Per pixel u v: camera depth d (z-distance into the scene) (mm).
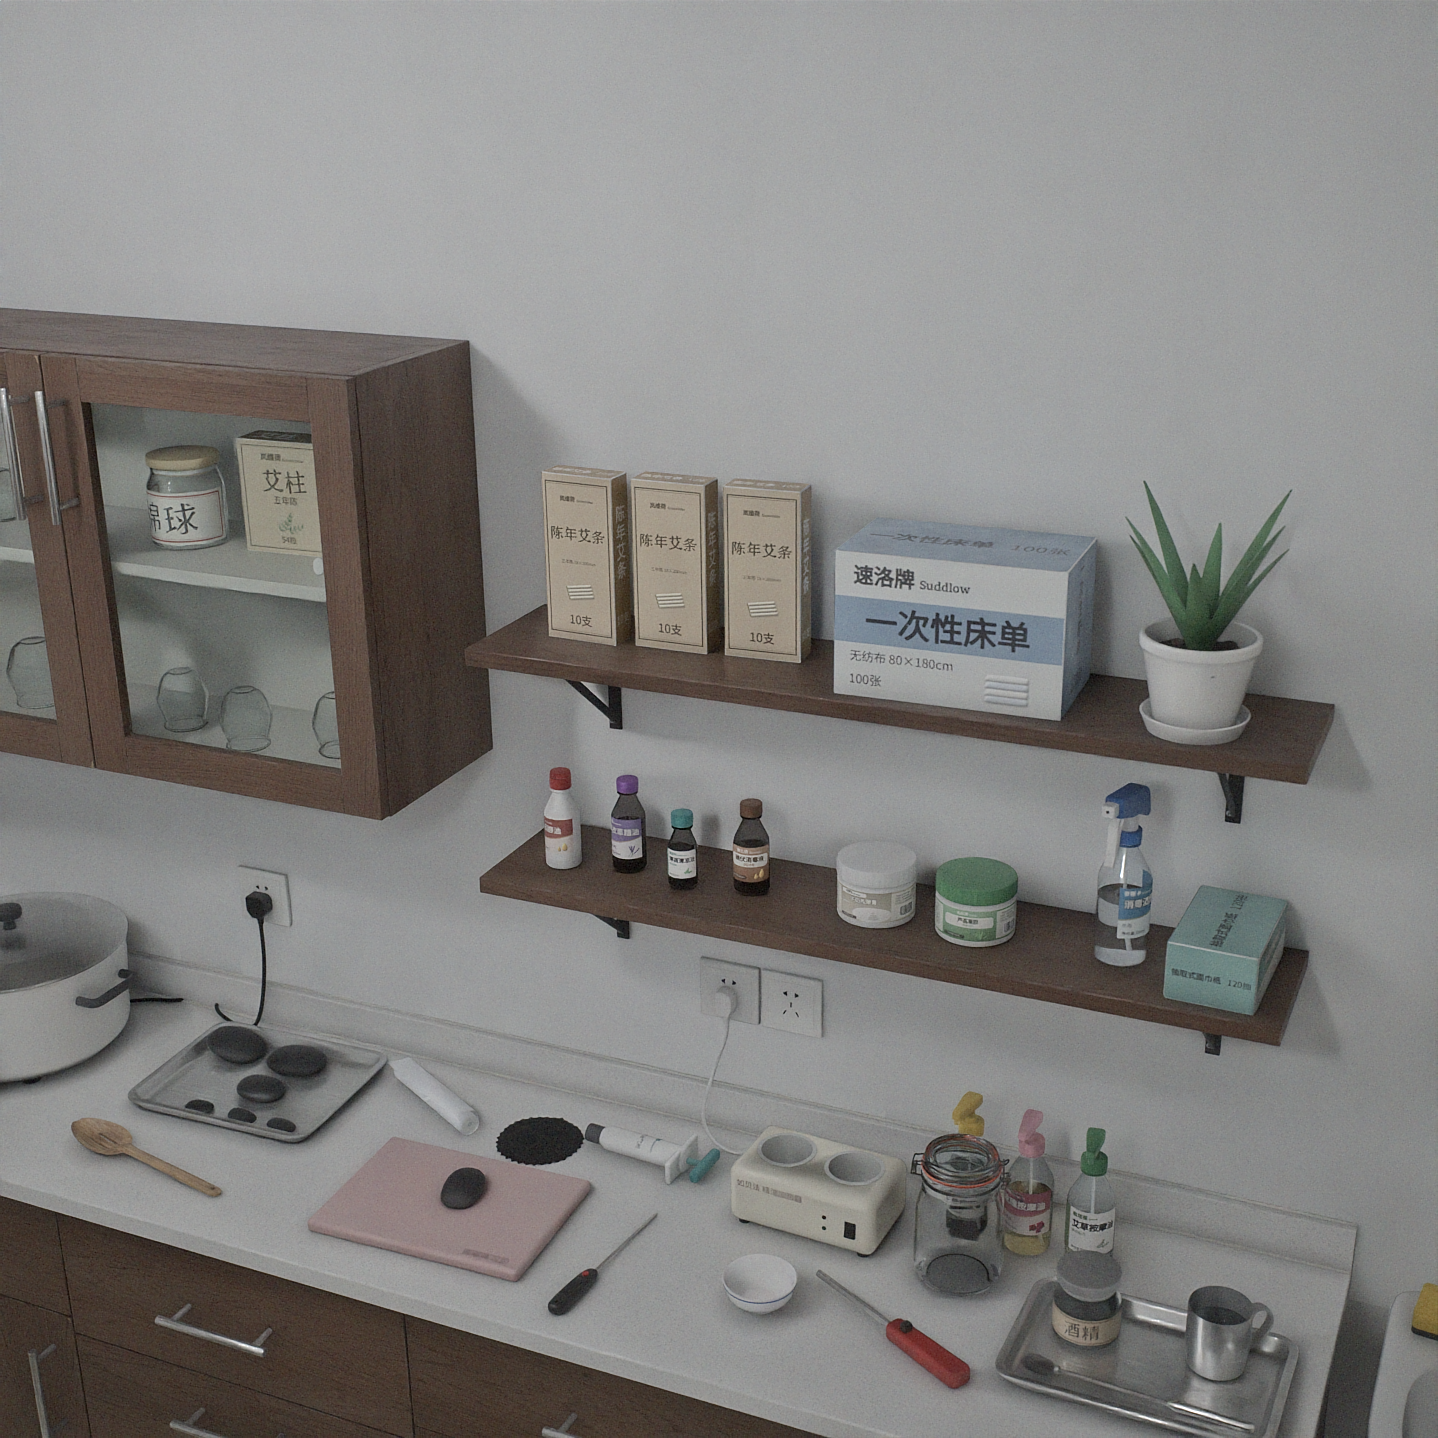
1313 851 2229
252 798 2856
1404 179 1957
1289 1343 2214
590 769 2596
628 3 2223
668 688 2265
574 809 2474
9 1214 2632
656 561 2320
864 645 2170
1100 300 2119
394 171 2417
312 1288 2437
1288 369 2063
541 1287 2356
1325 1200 2369
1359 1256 2376
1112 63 2033
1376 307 2008
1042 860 2371
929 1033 2519
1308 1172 2366
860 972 2531
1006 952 2269
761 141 2214
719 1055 2617
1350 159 1971
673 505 2286
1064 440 2187
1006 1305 2317
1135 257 2089
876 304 2223
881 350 2239
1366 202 1978
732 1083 2674
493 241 2393
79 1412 2715
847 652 2180
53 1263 2628
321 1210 2478
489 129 2346
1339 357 2039
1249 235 2035
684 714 2508
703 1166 2553
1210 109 2009
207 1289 2518
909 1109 2571
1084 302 2127
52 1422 2748
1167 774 2269
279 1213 2503
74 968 2761
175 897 2987
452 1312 2322
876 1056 2564
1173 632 2112
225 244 2554
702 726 2503
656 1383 2226
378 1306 2399
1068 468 2196
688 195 2271
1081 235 2104
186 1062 2842
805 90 2174
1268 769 2006
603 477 2302
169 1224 2483
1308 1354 2229
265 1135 2664
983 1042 2491
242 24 2435
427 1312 2339
